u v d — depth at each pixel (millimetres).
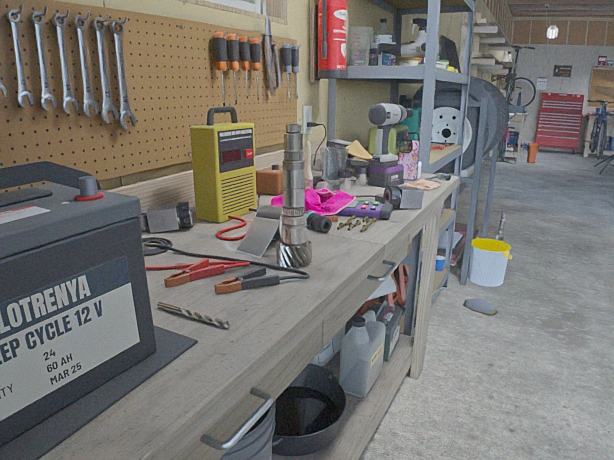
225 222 1075
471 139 2600
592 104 9154
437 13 1568
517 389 1806
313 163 1756
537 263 3178
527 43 9481
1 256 347
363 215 1107
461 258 3026
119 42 895
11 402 372
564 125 9180
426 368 1969
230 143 1039
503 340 2181
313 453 1297
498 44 5636
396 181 1490
